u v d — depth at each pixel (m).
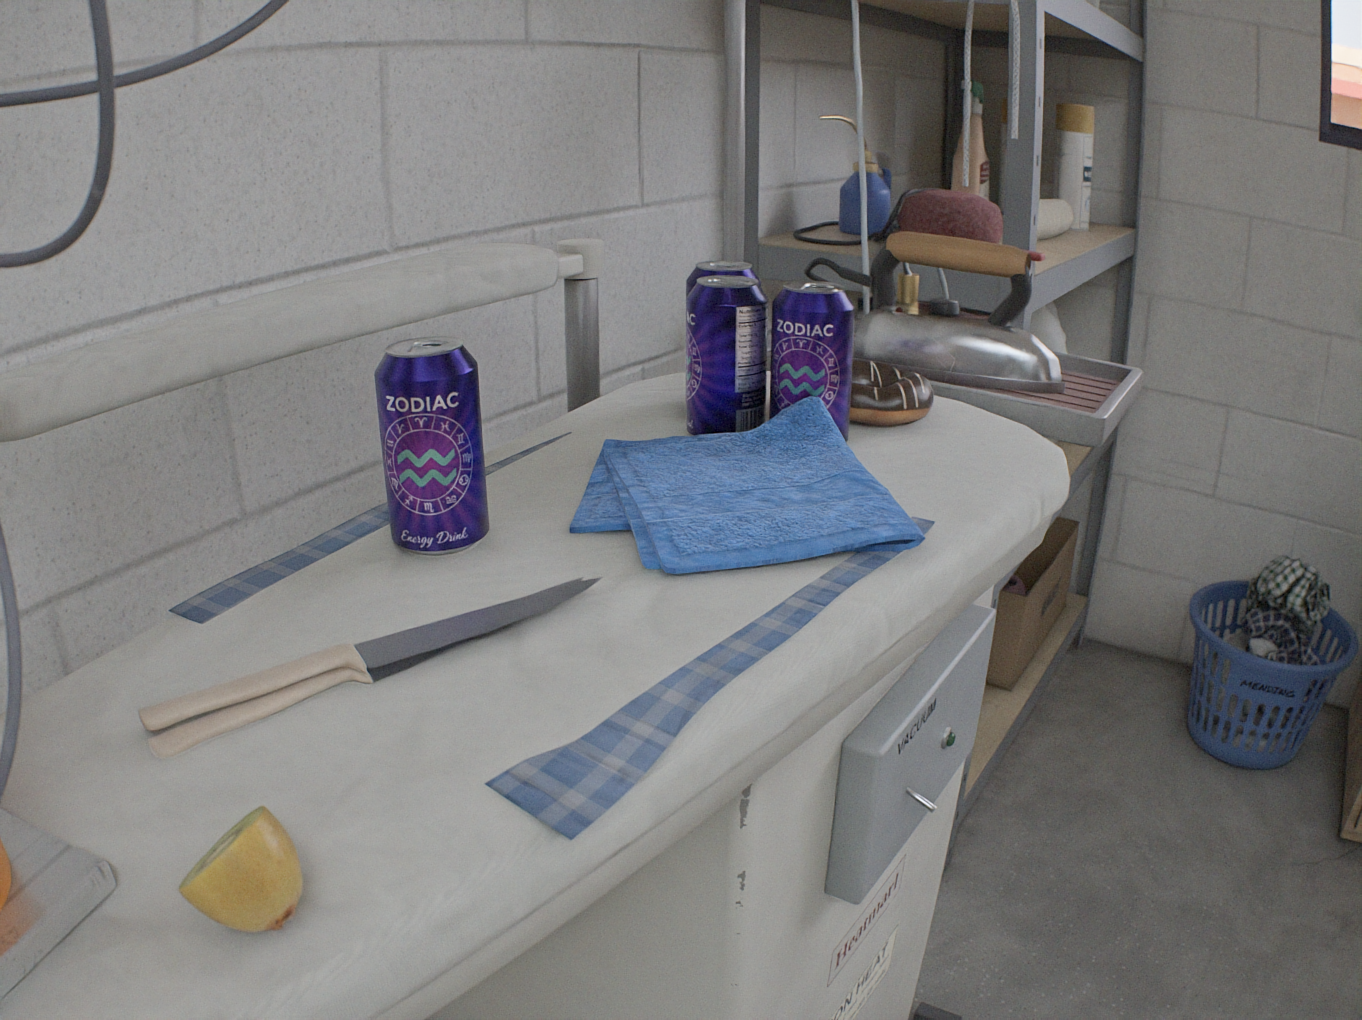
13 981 0.280
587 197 1.169
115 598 0.781
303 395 0.907
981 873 1.604
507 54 1.001
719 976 0.644
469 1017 0.869
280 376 0.880
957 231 1.319
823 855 0.711
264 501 0.897
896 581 0.583
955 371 1.018
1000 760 1.890
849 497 0.640
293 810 0.390
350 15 0.825
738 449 0.725
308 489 0.938
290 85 0.798
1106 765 1.854
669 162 1.282
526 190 1.082
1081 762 1.869
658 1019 0.701
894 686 0.737
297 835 0.376
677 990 0.675
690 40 1.252
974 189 1.757
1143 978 1.348
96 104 0.652
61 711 0.444
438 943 0.349
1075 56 1.863
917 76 1.872
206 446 0.830
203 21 0.705
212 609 0.545
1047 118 1.951
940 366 1.022
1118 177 1.912
